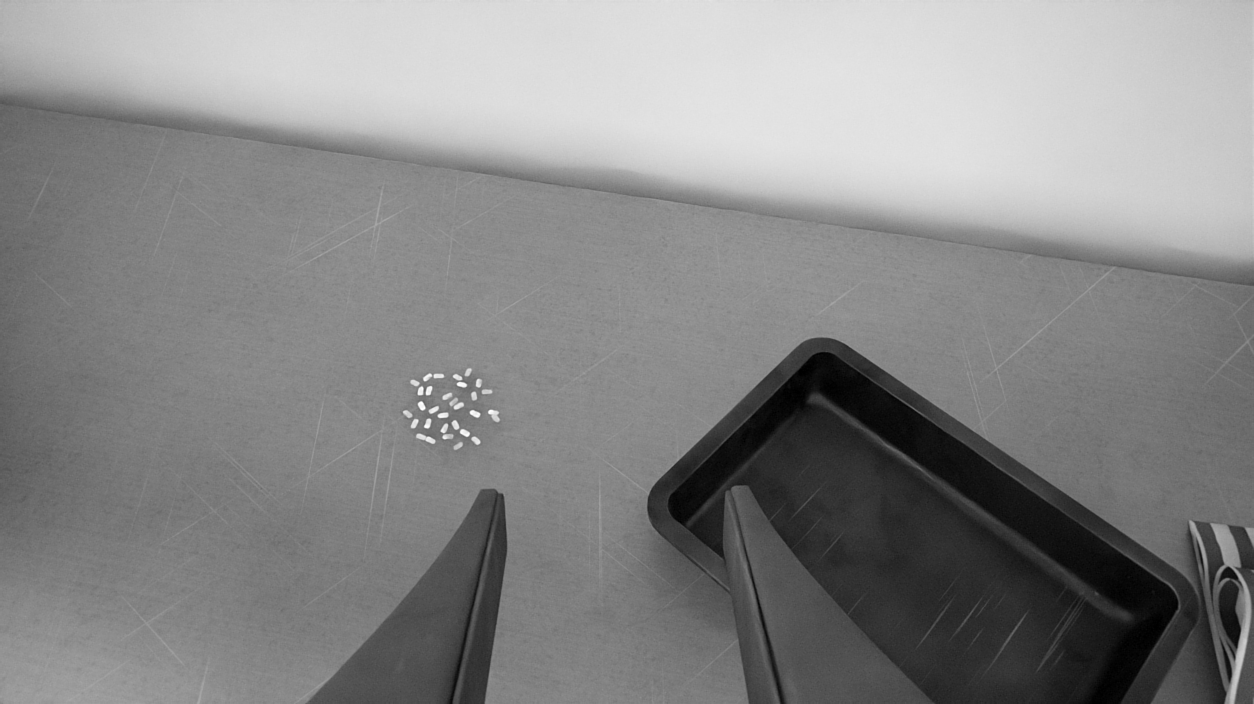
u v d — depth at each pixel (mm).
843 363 538
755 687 145
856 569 504
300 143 745
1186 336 599
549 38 617
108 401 566
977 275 627
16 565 505
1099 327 603
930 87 591
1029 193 643
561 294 616
